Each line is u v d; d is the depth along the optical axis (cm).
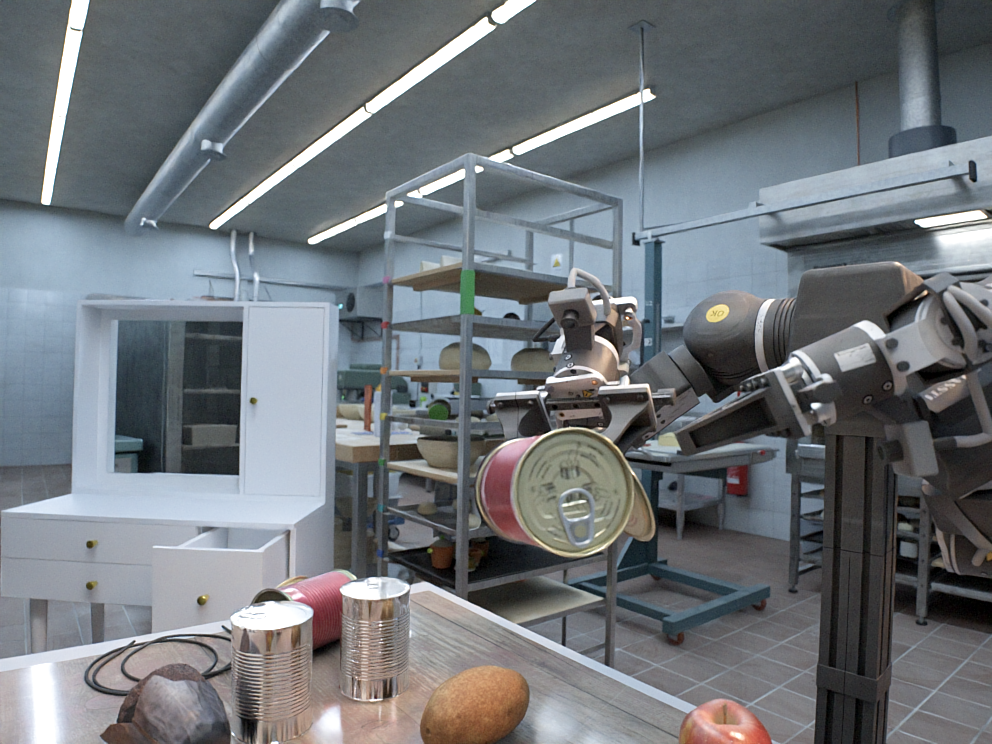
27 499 543.4
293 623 57.3
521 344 708.0
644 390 52.1
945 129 317.5
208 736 48.6
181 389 197.8
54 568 157.9
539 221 237.1
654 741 57.4
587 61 414.9
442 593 99.8
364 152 590.4
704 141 526.5
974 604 315.4
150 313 198.9
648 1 345.4
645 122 509.9
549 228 190.7
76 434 187.7
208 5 352.8
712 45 388.8
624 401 53.2
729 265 505.8
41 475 681.4
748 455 303.9
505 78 441.6
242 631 55.3
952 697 216.3
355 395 850.0
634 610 289.6
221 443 197.4
